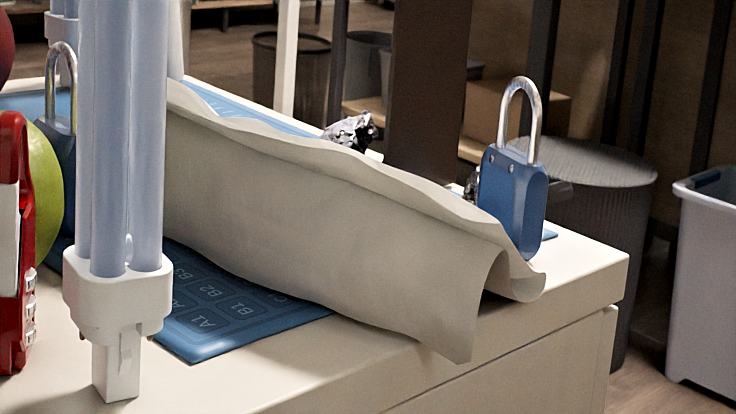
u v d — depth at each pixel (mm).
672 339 2180
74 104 497
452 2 606
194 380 403
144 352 419
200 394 394
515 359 511
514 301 501
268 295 474
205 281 481
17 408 373
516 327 506
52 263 482
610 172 2147
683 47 2668
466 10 619
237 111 746
